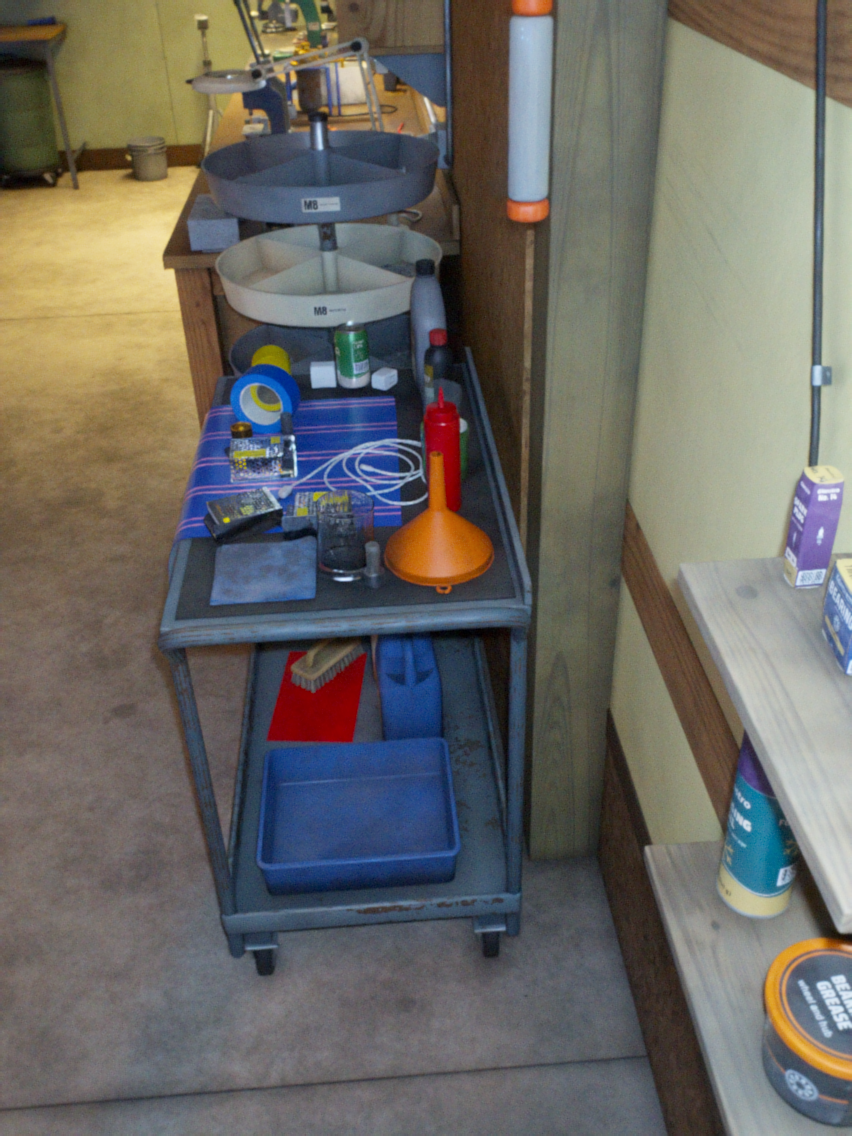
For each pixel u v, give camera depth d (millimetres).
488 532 1653
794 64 961
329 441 1922
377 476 1809
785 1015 765
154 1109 1793
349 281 2433
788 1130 779
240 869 1959
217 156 2391
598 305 1546
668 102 1367
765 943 911
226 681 2717
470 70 2258
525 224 1625
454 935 2062
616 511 1744
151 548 3251
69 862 2241
